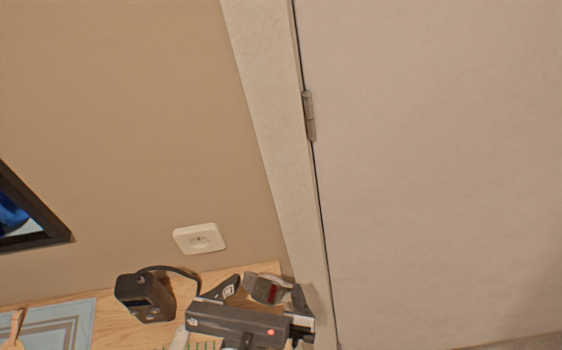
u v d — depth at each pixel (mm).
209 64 587
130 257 932
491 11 572
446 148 774
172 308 941
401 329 1462
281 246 969
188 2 518
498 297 1343
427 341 1591
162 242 902
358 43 586
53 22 518
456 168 822
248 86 603
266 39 550
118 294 843
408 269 1124
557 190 920
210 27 546
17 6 499
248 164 749
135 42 550
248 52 562
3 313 1013
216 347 910
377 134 726
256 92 612
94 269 952
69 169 709
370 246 1010
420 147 764
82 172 717
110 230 849
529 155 817
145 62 574
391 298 1254
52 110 615
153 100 622
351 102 666
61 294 1019
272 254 991
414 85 654
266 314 578
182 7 522
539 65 652
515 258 1147
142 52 562
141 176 741
